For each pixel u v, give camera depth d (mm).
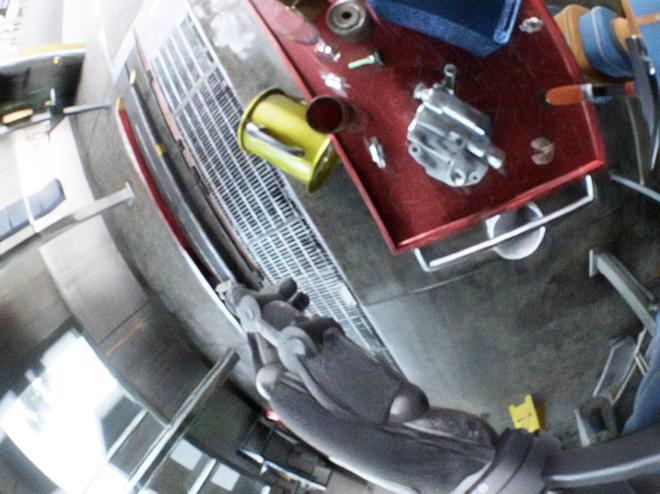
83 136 2025
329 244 1525
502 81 355
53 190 1060
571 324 1213
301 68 463
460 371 1700
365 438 63
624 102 548
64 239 1741
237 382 3121
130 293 2446
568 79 287
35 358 905
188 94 1340
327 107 280
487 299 1359
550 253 1103
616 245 888
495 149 380
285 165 989
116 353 1946
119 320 2167
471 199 484
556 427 1796
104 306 2044
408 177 508
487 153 387
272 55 1101
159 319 2695
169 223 1786
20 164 1108
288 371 96
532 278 1203
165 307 2811
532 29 257
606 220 876
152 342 2462
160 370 2376
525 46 297
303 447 3117
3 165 819
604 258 903
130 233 2352
